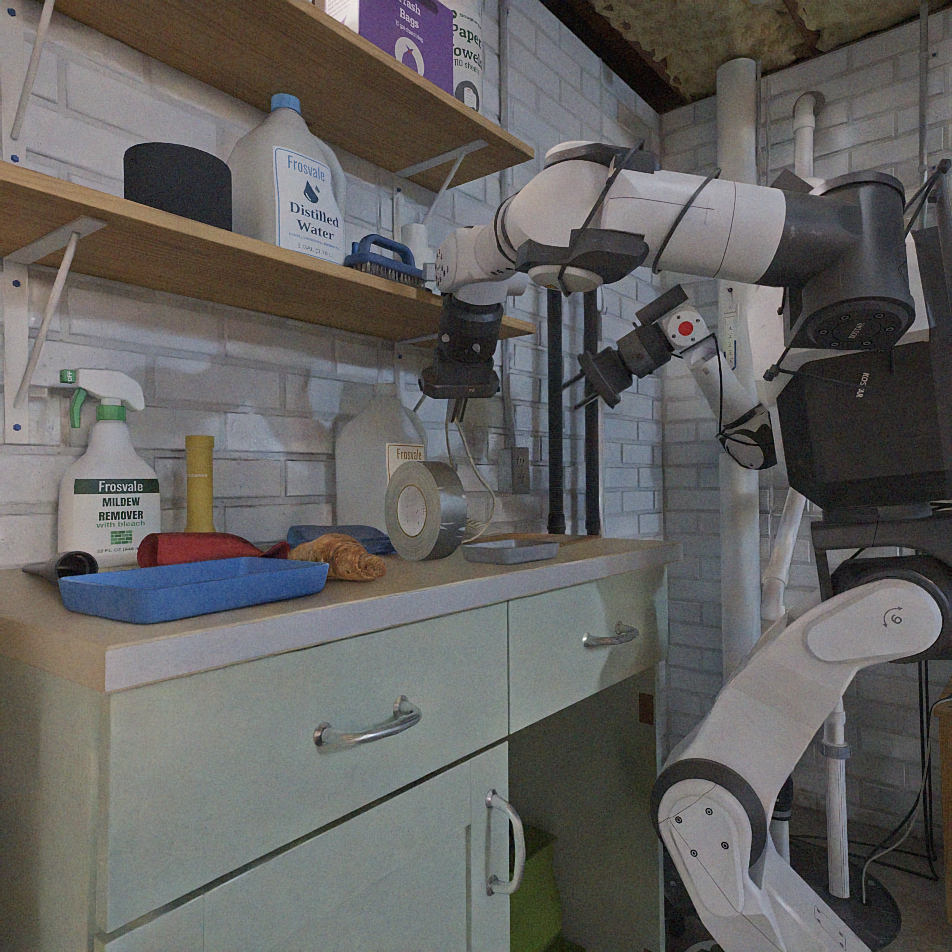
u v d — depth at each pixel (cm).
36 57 86.1
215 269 94.6
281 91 113.7
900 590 80.2
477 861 78.5
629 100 227.4
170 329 106.6
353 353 134.6
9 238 82.9
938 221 75.2
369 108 118.8
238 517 114.9
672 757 97.5
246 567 73.2
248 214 101.5
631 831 121.7
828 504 84.0
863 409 79.7
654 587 115.1
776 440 88.7
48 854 53.0
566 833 129.8
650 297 237.8
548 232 69.7
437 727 73.7
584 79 205.0
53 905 52.3
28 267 92.3
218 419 112.4
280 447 121.4
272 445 120.1
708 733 92.5
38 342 85.5
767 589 181.3
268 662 57.9
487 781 80.1
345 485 122.7
